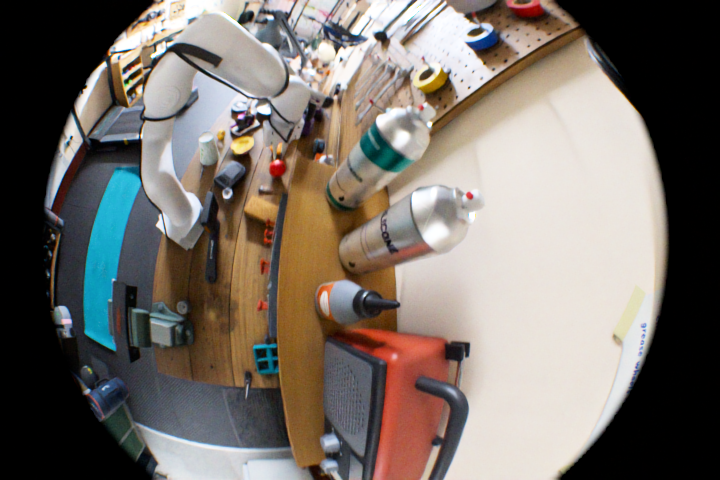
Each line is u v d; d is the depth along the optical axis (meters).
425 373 0.110
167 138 0.191
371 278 0.263
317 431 0.147
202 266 0.392
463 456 0.080
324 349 0.197
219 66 0.104
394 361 0.106
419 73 0.205
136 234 0.698
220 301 0.396
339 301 0.152
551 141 0.085
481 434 0.085
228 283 0.423
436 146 0.239
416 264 0.255
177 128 1.011
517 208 0.132
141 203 0.753
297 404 0.154
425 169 0.258
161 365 0.214
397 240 0.151
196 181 0.426
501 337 0.124
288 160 0.633
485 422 0.091
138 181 0.729
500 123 0.140
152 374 0.459
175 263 0.343
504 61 0.089
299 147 0.676
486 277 0.157
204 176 0.445
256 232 0.507
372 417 0.090
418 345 0.124
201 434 0.445
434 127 0.227
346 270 0.246
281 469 0.532
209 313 0.367
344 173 0.211
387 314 0.259
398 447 0.076
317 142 0.654
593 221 0.054
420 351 0.117
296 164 0.252
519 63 0.075
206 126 1.215
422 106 0.124
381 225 0.167
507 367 0.105
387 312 0.260
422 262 0.245
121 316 0.130
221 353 0.346
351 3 1.633
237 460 0.457
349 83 0.680
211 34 0.051
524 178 0.123
